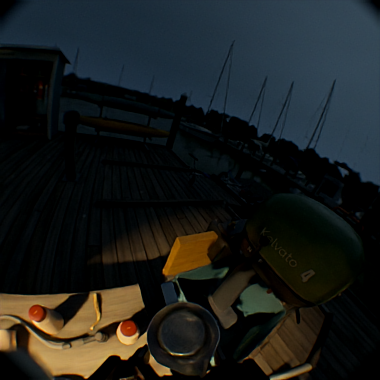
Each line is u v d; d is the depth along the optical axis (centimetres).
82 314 24.5
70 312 23.3
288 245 28.6
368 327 73.0
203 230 193.3
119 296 33.6
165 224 179.5
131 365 6.8
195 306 15.8
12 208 95.4
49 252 87.4
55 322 17.3
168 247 148.8
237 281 50.7
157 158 390.3
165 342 16.2
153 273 115.8
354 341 62.4
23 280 57.3
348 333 73.6
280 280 29.2
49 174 169.2
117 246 126.2
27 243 80.9
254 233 38.0
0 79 127.3
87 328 22.1
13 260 62.5
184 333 17.7
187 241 47.8
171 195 246.5
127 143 427.2
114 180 225.0
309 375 44.3
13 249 69.1
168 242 156.2
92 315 25.6
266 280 33.4
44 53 159.9
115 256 116.0
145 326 28.6
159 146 513.5
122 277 101.5
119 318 28.0
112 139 417.8
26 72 186.2
